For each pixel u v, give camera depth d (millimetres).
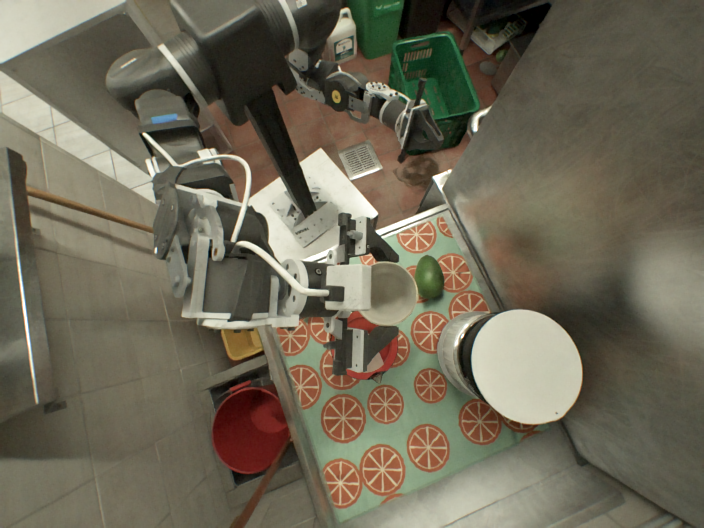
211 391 1140
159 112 376
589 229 359
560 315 470
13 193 503
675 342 308
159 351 1018
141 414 841
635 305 337
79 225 886
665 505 403
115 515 661
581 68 295
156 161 323
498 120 438
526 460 577
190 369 1149
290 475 1057
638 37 241
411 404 606
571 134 334
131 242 1097
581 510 472
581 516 469
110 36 975
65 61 964
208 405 1119
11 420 545
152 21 1638
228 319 202
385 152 1728
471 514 557
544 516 489
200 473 979
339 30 1666
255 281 215
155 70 397
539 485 559
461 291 656
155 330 1039
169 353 1065
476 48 1885
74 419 657
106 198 1052
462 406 602
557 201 390
